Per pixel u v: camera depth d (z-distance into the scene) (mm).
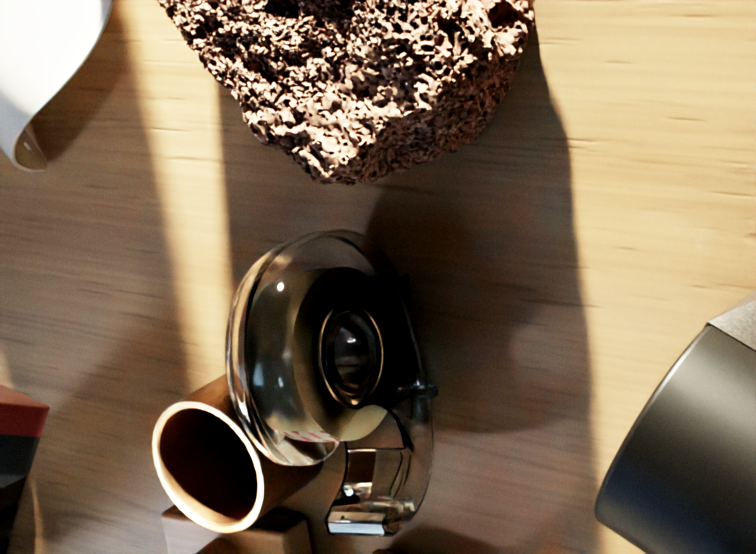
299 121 426
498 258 475
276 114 426
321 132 423
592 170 447
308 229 515
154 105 537
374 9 407
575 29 436
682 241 438
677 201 435
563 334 471
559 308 469
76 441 619
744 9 406
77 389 608
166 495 598
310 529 559
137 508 610
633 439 305
